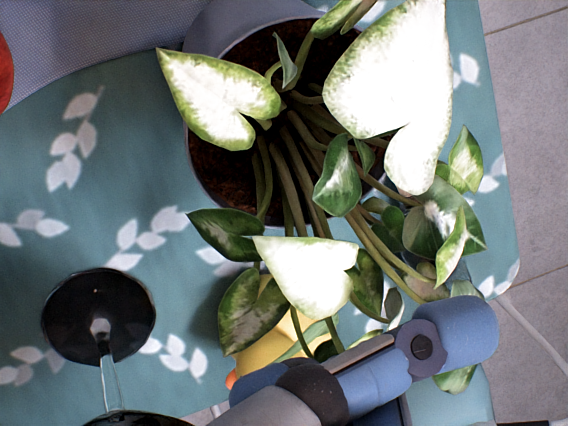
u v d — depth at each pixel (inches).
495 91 68.05
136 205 25.64
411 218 18.27
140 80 24.19
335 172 17.09
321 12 20.56
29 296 26.02
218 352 28.27
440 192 18.50
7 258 25.39
